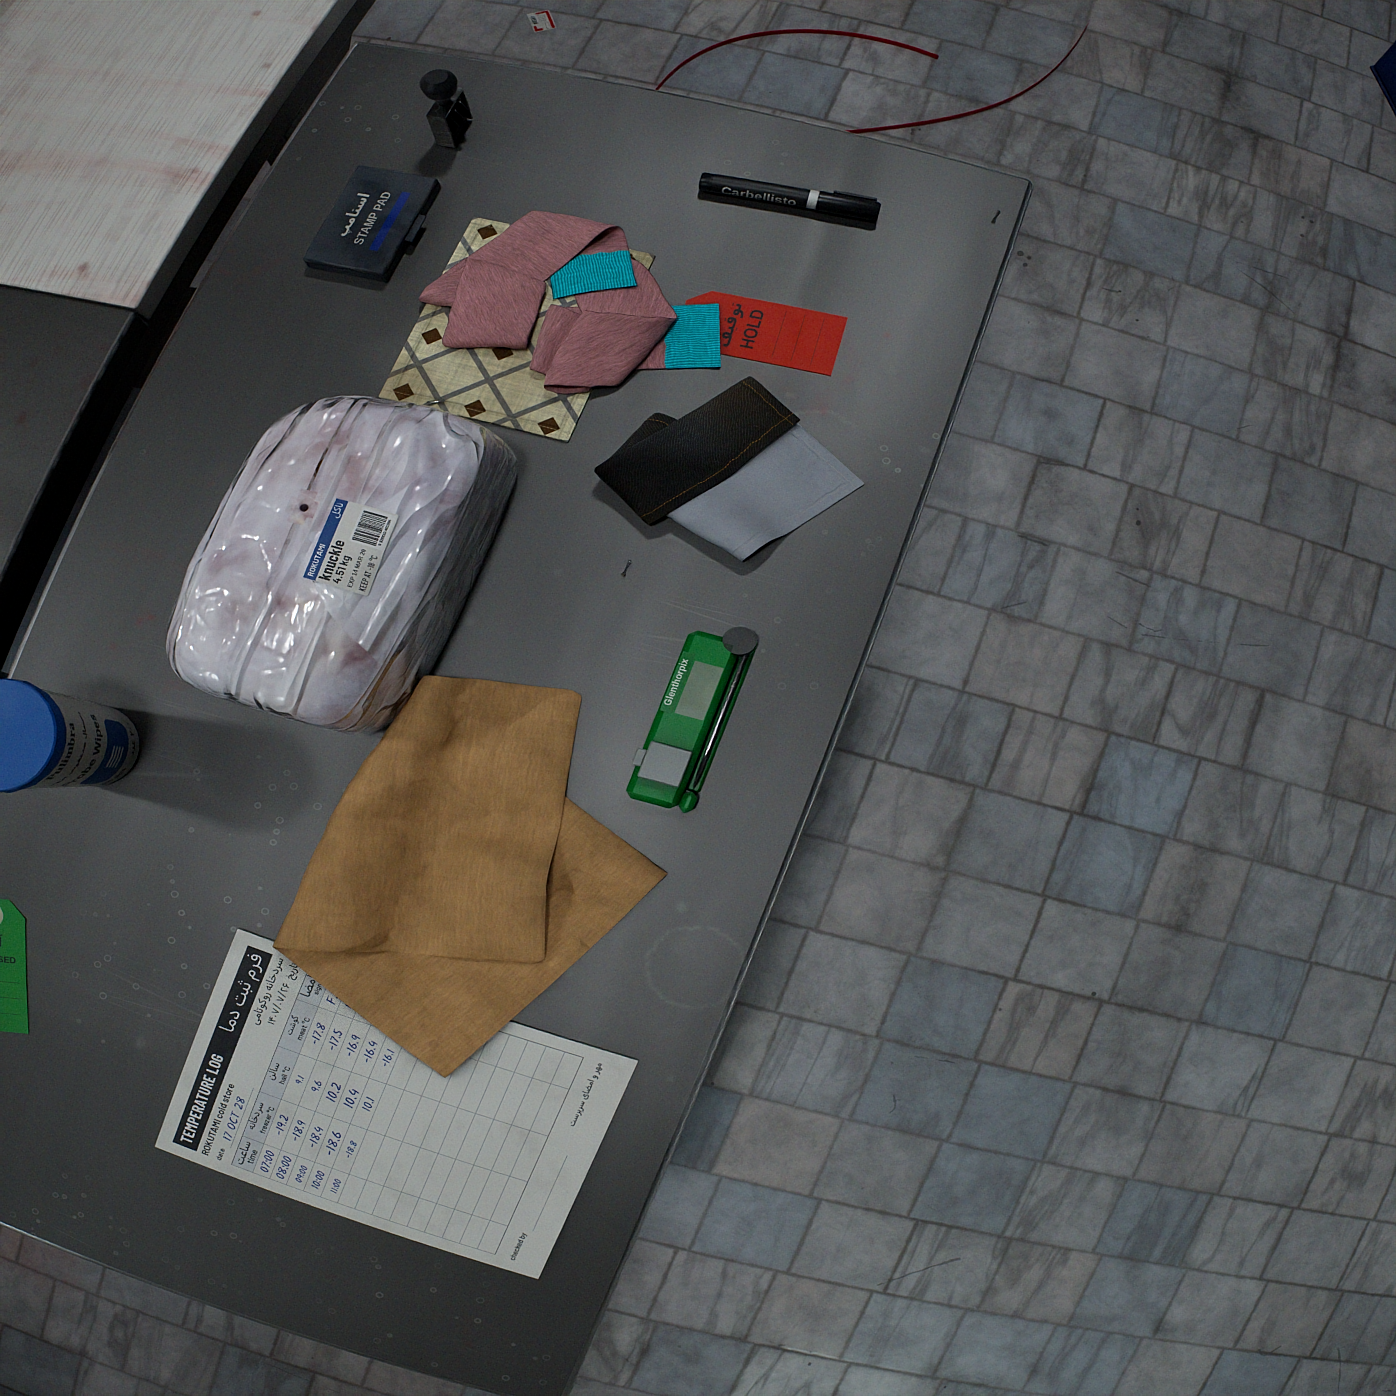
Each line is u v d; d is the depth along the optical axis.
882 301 0.840
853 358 0.834
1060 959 1.616
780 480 0.817
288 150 0.854
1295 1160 1.579
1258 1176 1.576
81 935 0.776
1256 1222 1.566
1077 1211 1.569
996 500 1.697
